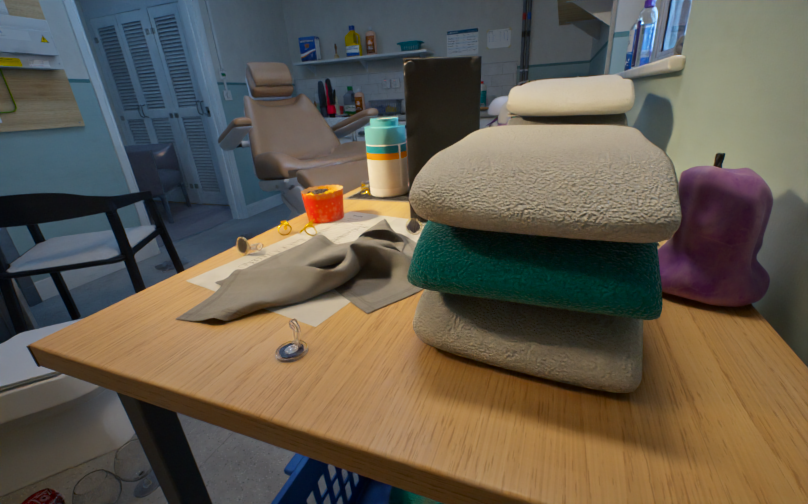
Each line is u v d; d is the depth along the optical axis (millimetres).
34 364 1046
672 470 187
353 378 261
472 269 240
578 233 205
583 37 3094
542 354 243
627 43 1624
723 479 181
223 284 401
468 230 257
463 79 498
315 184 1531
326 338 307
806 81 310
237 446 1200
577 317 252
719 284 310
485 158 249
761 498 172
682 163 598
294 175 1727
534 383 248
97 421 1163
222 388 259
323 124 2292
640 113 950
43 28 2060
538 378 252
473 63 490
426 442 210
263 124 2120
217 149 3433
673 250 341
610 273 216
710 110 505
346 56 3866
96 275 2492
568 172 221
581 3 1826
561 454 198
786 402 222
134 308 372
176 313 358
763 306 343
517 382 249
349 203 713
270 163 1718
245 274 403
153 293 401
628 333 239
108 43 3917
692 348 272
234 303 354
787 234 317
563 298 222
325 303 361
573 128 327
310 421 228
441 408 232
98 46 3971
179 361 289
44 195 1361
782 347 268
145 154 3377
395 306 349
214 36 3172
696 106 559
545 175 224
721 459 191
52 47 2080
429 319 274
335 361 279
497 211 220
